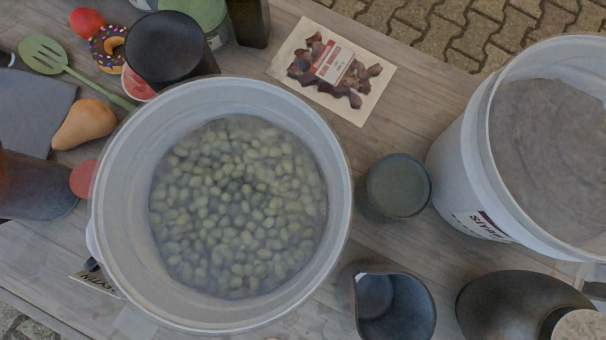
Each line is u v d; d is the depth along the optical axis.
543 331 0.338
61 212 0.506
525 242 0.364
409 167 0.457
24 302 0.498
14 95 0.562
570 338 0.327
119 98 0.556
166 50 0.453
